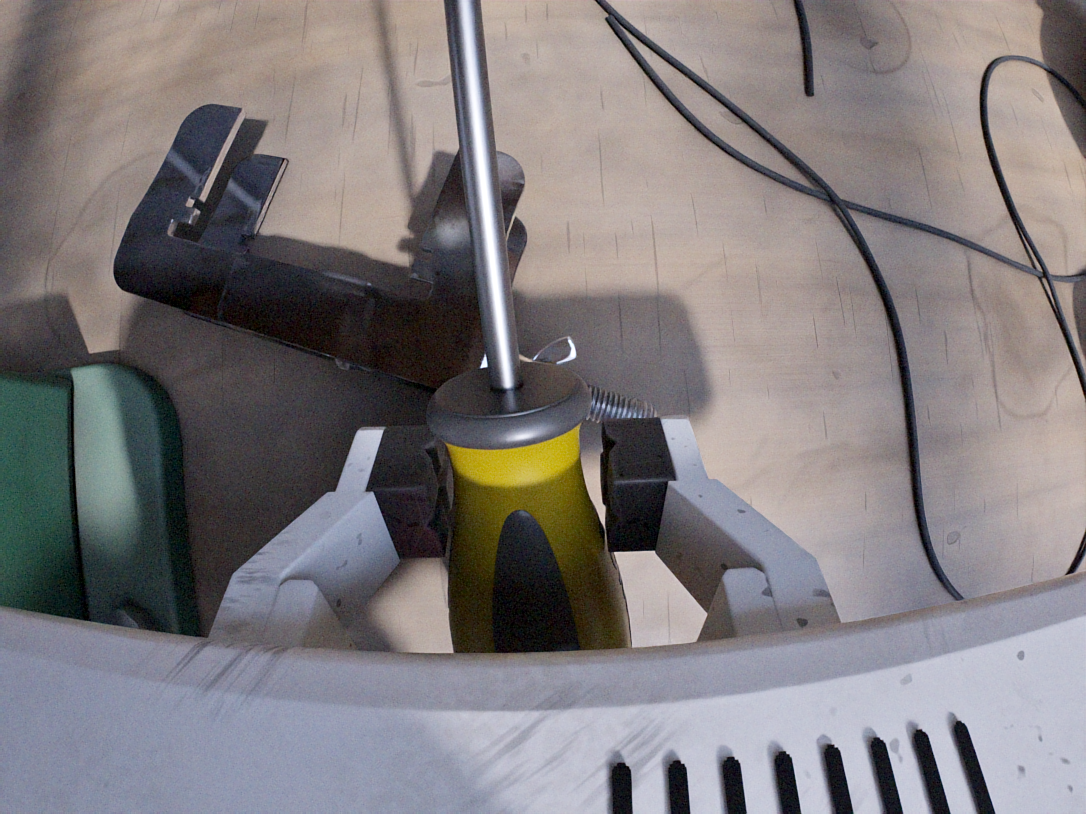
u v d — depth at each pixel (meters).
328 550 0.072
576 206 0.175
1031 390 0.178
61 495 0.141
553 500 0.079
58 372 0.152
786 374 0.174
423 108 0.175
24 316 0.166
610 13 0.177
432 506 0.082
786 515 0.172
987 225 0.181
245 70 0.174
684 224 0.176
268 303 0.128
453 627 0.091
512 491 0.077
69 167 0.170
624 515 0.083
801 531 0.172
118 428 0.151
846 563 0.172
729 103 0.175
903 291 0.178
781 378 0.174
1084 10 0.193
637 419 0.089
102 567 0.149
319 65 0.175
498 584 0.081
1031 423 0.178
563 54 0.177
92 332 0.167
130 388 0.152
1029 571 0.175
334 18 0.176
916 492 0.172
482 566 0.082
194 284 0.131
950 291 0.178
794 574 0.063
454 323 0.129
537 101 0.176
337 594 0.076
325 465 0.168
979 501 0.175
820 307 0.176
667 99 0.178
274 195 0.172
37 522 0.128
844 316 0.176
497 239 0.070
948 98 0.183
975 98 0.184
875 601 0.172
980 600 0.050
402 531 0.085
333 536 0.072
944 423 0.176
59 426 0.142
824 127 0.180
